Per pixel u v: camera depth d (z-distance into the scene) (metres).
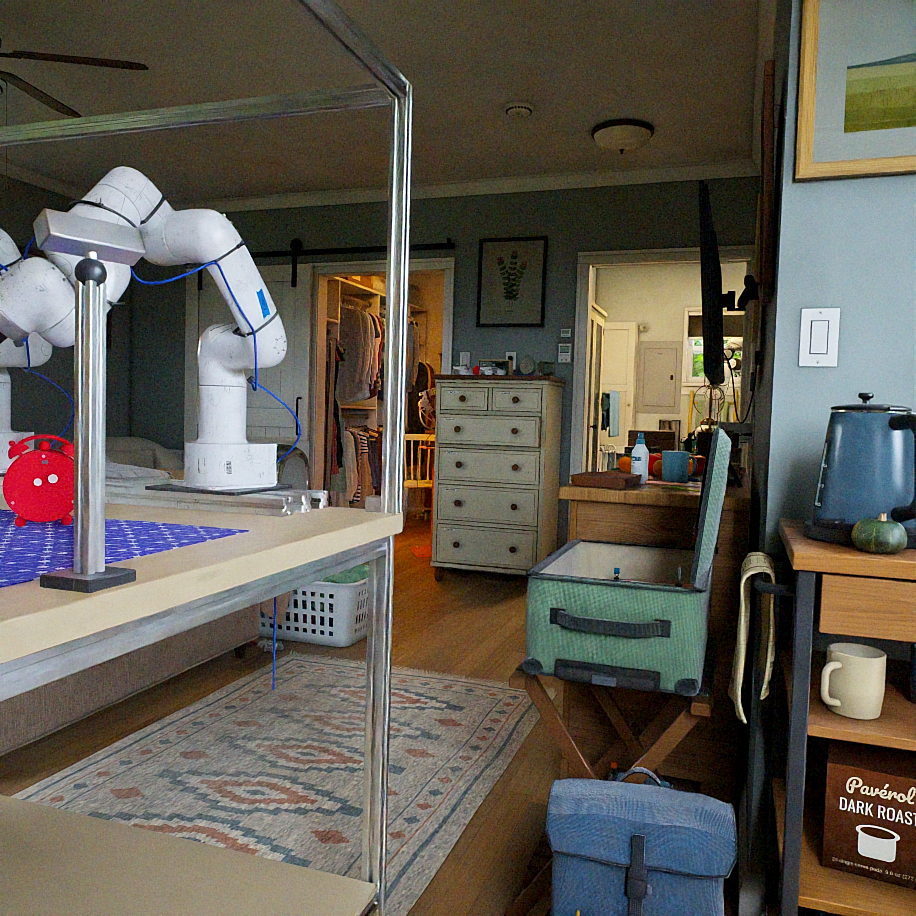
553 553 1.807
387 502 1.347
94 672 2.438
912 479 1.228
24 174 5.187
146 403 6.167
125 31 3.260
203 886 1.339
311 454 5.681
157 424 6.140
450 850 1.882
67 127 1.538
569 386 5.051
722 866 1.224
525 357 4.809
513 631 3.841
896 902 1.160
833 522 1.202
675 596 1.463
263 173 5.155
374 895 1.349
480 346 5.239
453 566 4.877
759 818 1.623
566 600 1.532
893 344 1.509
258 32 3.234
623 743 1.946
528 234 5.102
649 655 1.481
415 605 4.307
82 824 1.526
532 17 3.048
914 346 1.497
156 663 2.710
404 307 1.339
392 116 1.313
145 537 1.016
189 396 5.958
